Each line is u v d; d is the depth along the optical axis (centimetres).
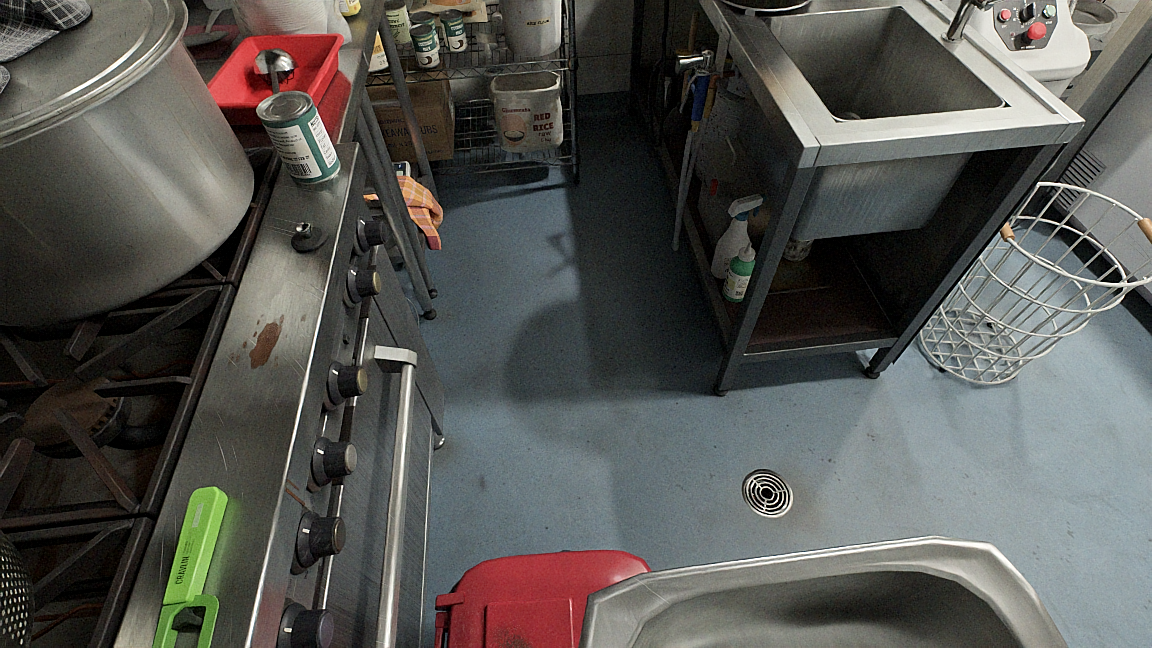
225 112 98.2
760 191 150.1
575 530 139.4
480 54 227.1
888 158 97.5
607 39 228.2
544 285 190.5
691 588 57.9
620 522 140.3
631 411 159.7
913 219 121.3
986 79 106.5
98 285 62.6
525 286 190.4
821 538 136.6
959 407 157.6
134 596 48.3
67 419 57.6
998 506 140.3
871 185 111.9
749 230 161.4
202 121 67.1
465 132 224.5
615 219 210.1
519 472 149.2
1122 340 170.2
